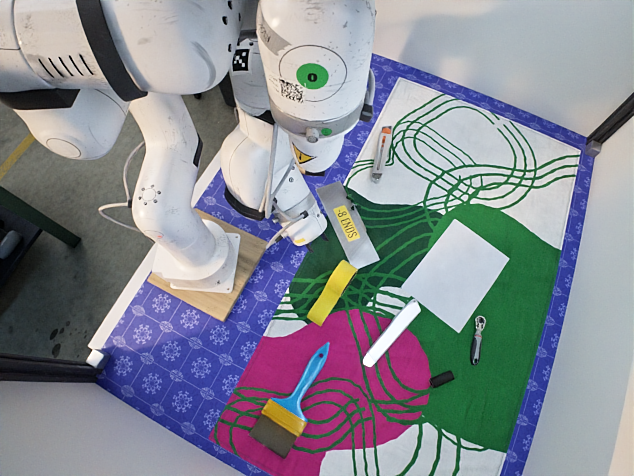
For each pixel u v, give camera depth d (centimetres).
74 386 57.3
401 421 63.2
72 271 164.1
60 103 25.3
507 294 72.0
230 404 64.1
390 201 79.7
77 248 168.5
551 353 67.6
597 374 53.5
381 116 88.5
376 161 80.6
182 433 62.2
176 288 70.2
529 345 68.2
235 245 73.6
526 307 71.0
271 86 24.1
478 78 88.6
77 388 57.2
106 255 167.3
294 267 74.0
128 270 164.6
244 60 36.9
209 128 194.9
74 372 57.7
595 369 54.5
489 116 89.0
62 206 176.9
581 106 81.0
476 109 89.8
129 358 66.9
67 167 185.6
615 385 48.6
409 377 66.1
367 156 84.0
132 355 67.1
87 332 153.7
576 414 53.9
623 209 65.0
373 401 64.5
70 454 36.6
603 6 60.9
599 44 67.2
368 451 61.4
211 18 20.4
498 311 70.7
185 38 19.9
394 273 73.6
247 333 69.0
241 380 65.7
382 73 94.1
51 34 19.9
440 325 69.7
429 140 85.9
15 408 39.0
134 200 47.1
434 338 68.8
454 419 63.3
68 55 20.8
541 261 74.7
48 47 20.4
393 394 65.0
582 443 49.5
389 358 67.4
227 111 199.3
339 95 23.3
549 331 69.2
